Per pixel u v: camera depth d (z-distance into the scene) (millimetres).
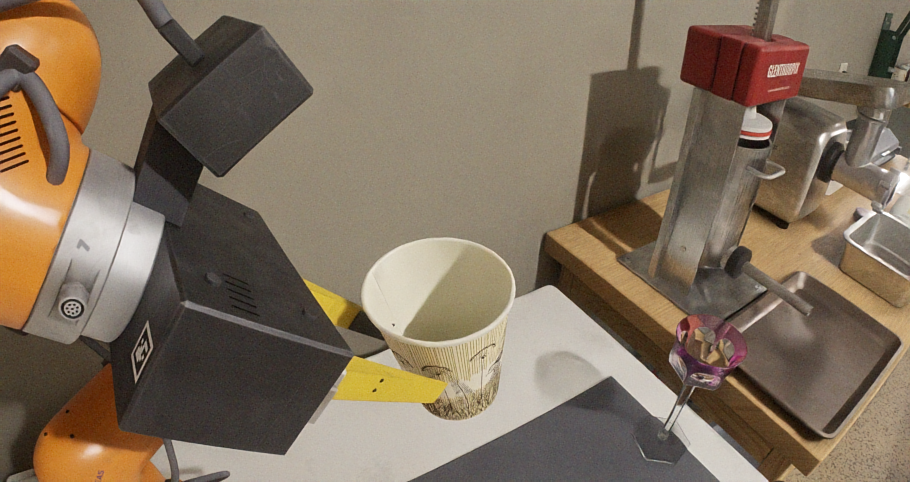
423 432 641
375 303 315
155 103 155
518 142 811
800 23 1048
